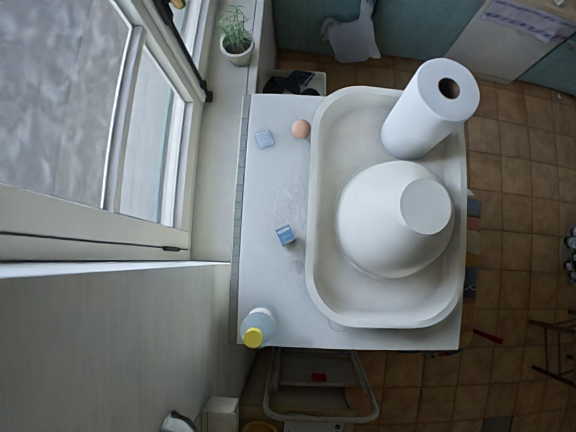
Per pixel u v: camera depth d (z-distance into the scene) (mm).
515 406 2063
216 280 810
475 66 1904
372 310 757
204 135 1045
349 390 2062
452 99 508
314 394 1361
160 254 794
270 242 762
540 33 1387
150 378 417
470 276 1324
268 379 1372
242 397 1287
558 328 1750
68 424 234
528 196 2063
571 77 1747
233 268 763
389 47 1864
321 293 733
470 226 1317
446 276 749
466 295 1330
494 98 2062
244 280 762
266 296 762
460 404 2062
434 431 2062
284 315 762
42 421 202
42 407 204
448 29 1596
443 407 2062
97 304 290
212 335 785
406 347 762
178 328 534
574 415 2062
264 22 1329
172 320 505
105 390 300
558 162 2062
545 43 1496
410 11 1503
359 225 636
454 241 728
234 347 1116
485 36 1580
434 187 543
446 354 1389
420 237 566
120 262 545
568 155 2062
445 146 755
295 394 1353
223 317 913
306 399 1305
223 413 673
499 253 2062
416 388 2062
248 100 766
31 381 195
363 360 2062
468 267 1326
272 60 1841
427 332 762
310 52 1962
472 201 1322
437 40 1716
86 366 269
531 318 2062
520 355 2062
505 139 2062
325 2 1473
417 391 2062
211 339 775
